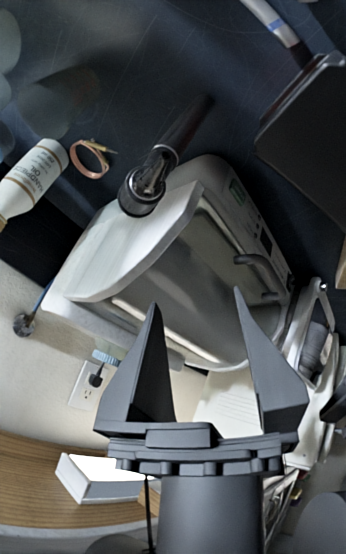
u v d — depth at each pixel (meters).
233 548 0.058
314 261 0.329
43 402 0.414
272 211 0.280
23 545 0.101
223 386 0.584
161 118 0.217
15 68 0.174
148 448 0.091
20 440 0.344
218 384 0.595
